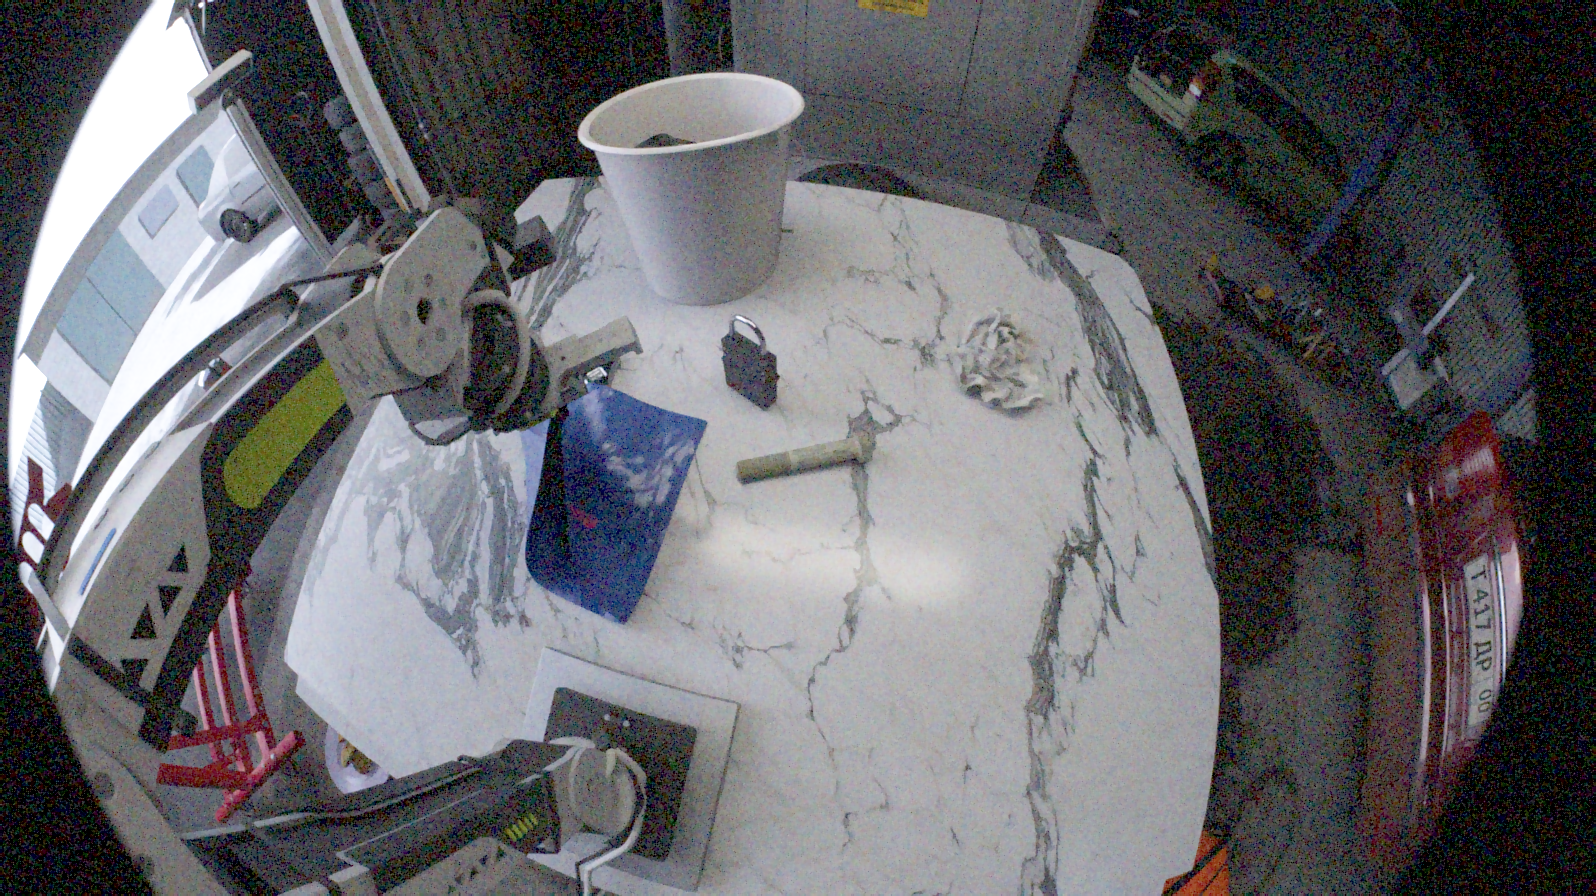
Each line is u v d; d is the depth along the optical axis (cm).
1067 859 29.2
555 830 18.2
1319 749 65.0
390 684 38.2
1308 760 64.9
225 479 5.7
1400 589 43.3
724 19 171.6
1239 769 74.4
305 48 107.2
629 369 58.5
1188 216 222.3
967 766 36.0
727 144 39.7
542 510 49.0
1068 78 75.9
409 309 13.6
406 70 95.5
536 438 45.5
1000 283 66.6
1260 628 96.9
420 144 119.4
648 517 48.7
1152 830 28.6
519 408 26.0
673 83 51.4
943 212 75.8
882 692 40.2
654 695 38.7
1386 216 172.6
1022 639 41.9
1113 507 48.4
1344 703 69.9
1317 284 213.8
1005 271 68.1
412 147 115.8
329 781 76.3
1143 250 191.2
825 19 81.4
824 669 41.5
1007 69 80.6
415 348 14.2
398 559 45.8
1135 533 46.6
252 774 59.1
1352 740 58.7
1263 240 230.2
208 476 5.2
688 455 52.2
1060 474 50.8
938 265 68.1
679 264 56.0
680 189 44.8
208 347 7.5
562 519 48.8
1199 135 237.3
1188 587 42.6
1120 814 30.7
